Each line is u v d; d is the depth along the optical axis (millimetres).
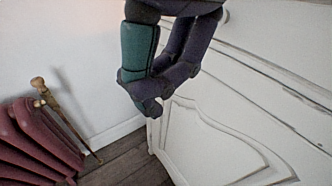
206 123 271
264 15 114
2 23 279
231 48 161
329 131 101
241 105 176
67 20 375
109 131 818
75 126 635
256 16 120
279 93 131
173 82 66
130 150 863
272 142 153
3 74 333
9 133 287
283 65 119
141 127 1017
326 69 89
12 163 353
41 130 352
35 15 313
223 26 154
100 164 762
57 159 468
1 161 323
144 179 729
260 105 154
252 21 125
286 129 134
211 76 206
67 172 524
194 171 389
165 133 491
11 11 278
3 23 280
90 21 422
